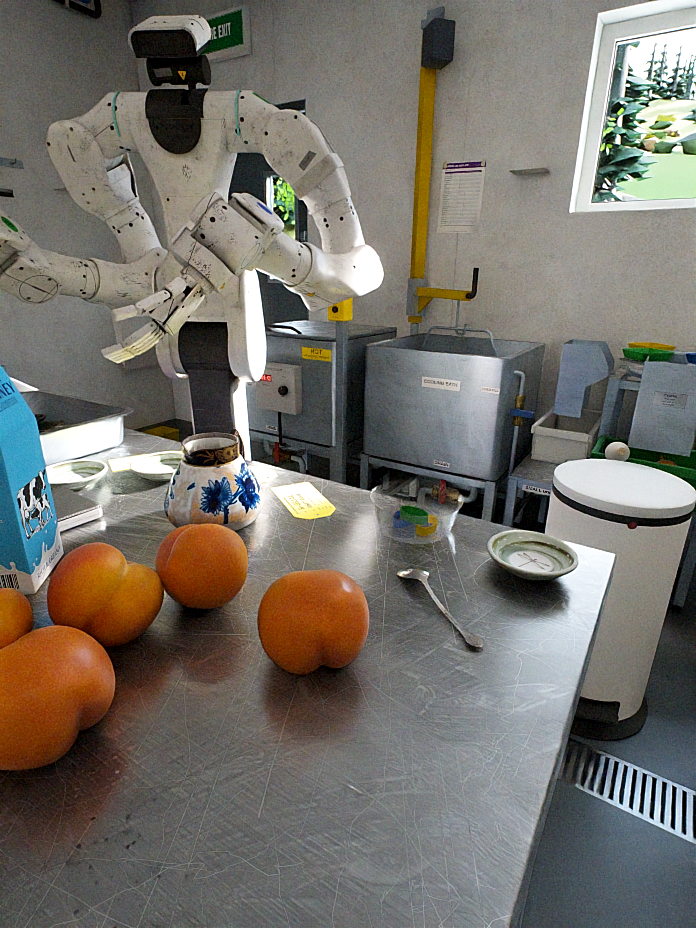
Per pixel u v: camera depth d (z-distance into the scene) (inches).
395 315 109.68
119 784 12.94
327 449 95.78
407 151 98.59
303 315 129.79
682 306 82.91
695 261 80.39
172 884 10.86
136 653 17.35
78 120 39.66
